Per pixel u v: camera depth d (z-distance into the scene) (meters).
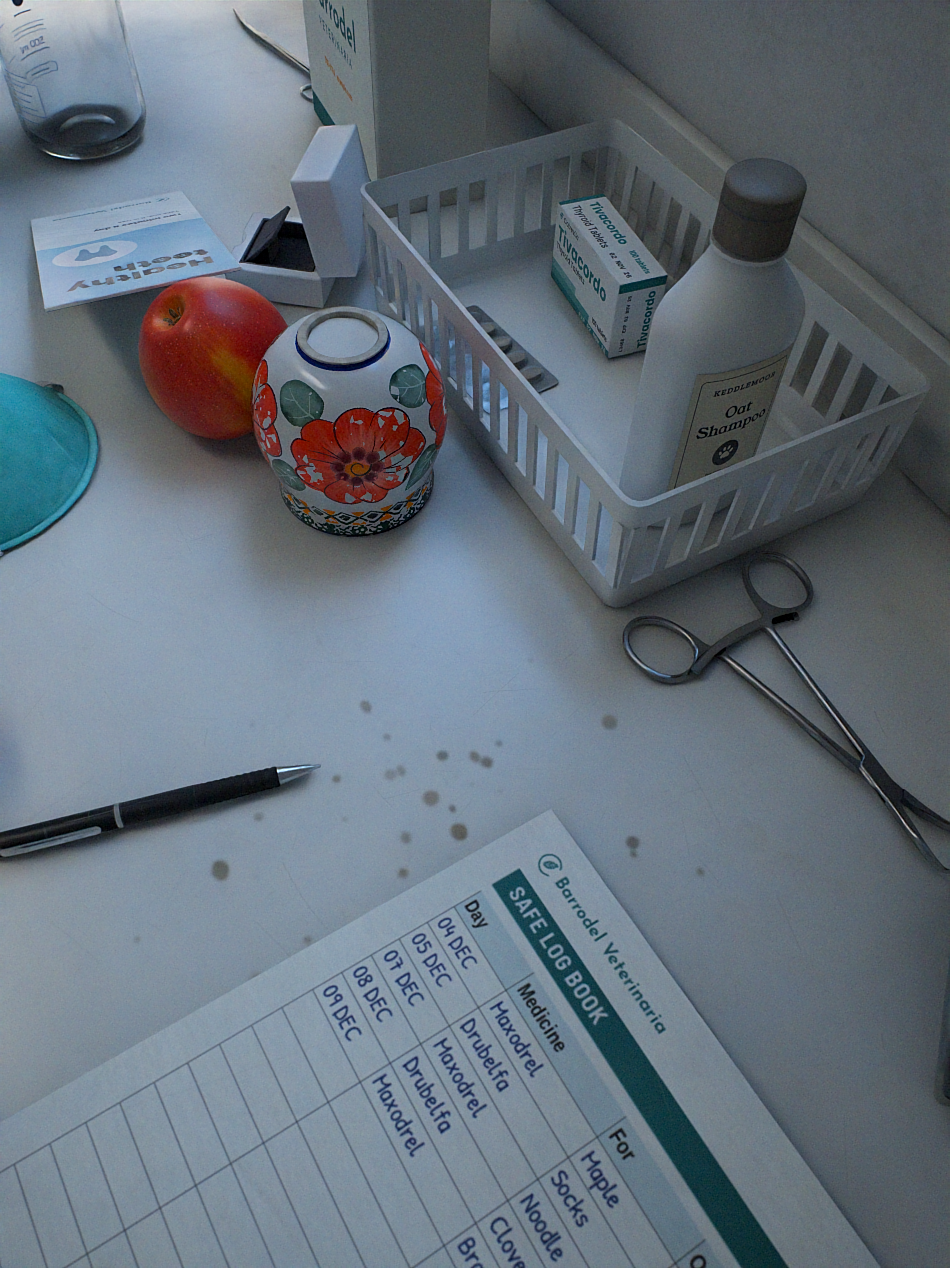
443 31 0.582
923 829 0.416
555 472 0.464
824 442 0.446
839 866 0.406
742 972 0.380
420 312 0.603
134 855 0.401
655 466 0.471
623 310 0.556
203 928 0.385
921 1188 0.339
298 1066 0.343
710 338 0.411
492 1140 0.331
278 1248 0.312
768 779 0.428
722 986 0.377
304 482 0.465
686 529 0.507
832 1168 0.342
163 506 0.510
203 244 0.555
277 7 0.838
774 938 0.388
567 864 0.388
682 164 0.610
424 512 0.512
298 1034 0.349
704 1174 0.327
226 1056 0.345
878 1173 0.341
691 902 0.395
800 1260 0.314
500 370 0.470
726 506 0.513
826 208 0.539
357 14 0.579
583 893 0.382
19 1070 0.354
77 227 0.619
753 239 0.385
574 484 0.449
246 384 0.491
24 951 0.378
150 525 0.502
